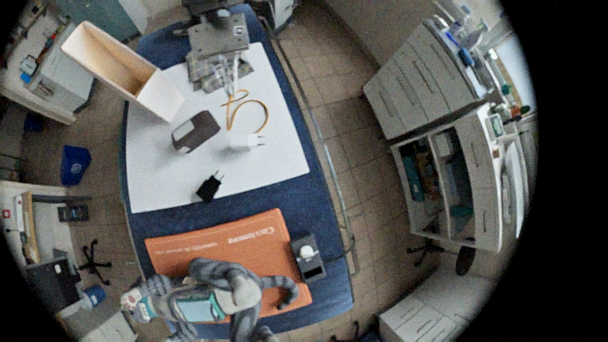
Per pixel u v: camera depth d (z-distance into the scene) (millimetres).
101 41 227
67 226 821
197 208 350
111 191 1060
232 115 413
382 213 1004
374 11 1054
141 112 423
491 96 324
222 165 377
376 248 924
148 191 357
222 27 246
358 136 1185
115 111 1292
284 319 260
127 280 818
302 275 276
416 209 882
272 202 355
